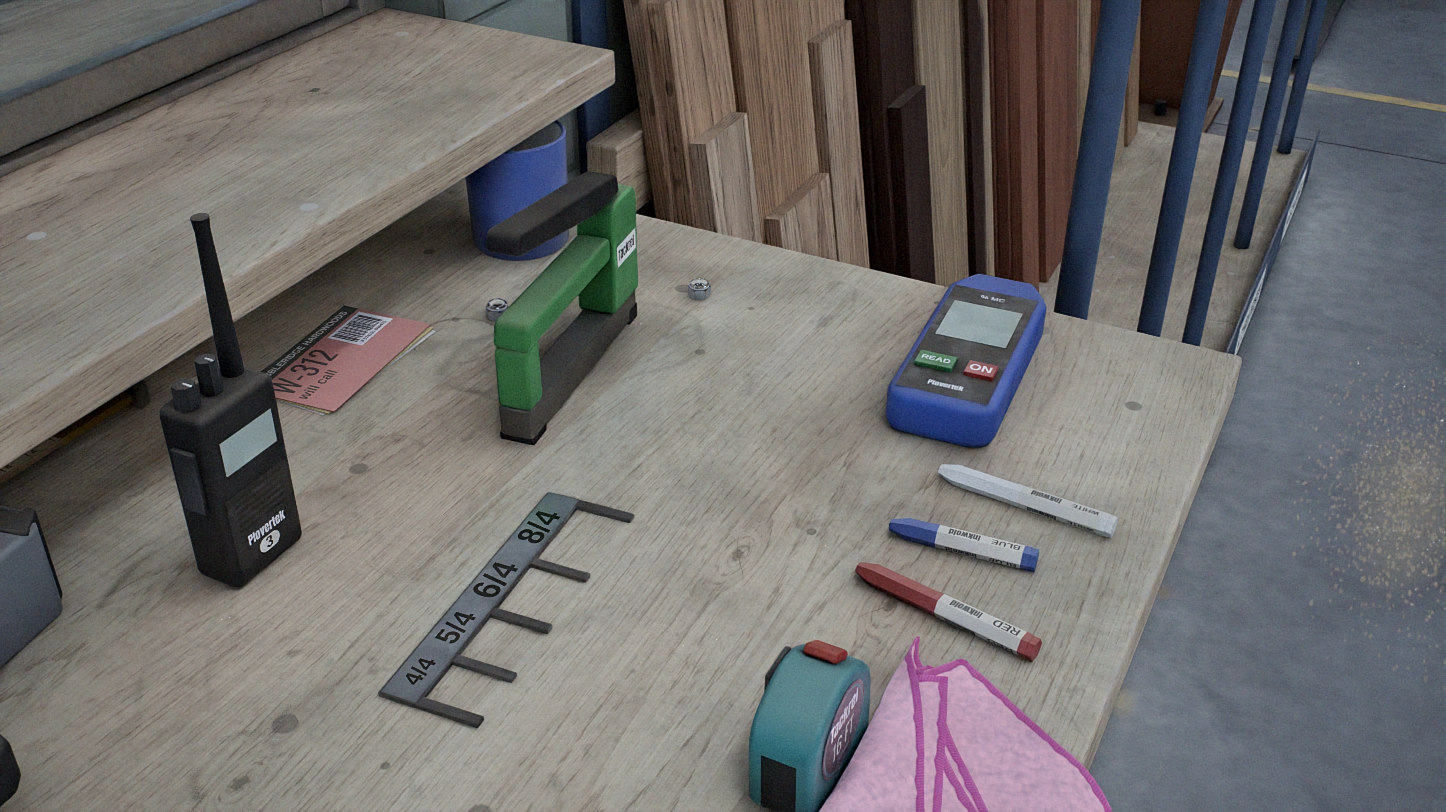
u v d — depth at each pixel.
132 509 0.882
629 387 1.001
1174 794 1.856
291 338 1.055
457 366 1.023
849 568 0.839
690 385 1.004
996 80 2.530
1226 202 2.394
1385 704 1.993
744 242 1.189
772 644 0.784
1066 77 2.792
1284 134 3.396
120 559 0.841
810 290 1.121
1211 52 1.738
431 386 1.001
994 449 0.941
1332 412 2.610
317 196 0.957
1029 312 1.024
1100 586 0.826
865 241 2.041
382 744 0.721
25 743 0.720
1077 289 1.352
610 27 1.525
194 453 0.767
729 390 0.999
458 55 1.186
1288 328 2.864
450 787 0.698
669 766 0.710
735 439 0.949
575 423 0.964
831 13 1.883
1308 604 2.168
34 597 0.776
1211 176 3.307
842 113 1.908
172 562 0.839
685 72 1.525
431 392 0.995
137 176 0.982
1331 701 1.998
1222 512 2.358
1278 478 2.438
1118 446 0.945
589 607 0.809
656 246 1.182
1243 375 2.714
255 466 0.800
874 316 1.087
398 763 0.711
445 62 1.172
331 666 0.768
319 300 1.103
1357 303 2.951
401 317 1.082
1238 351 2.788
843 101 1.905
